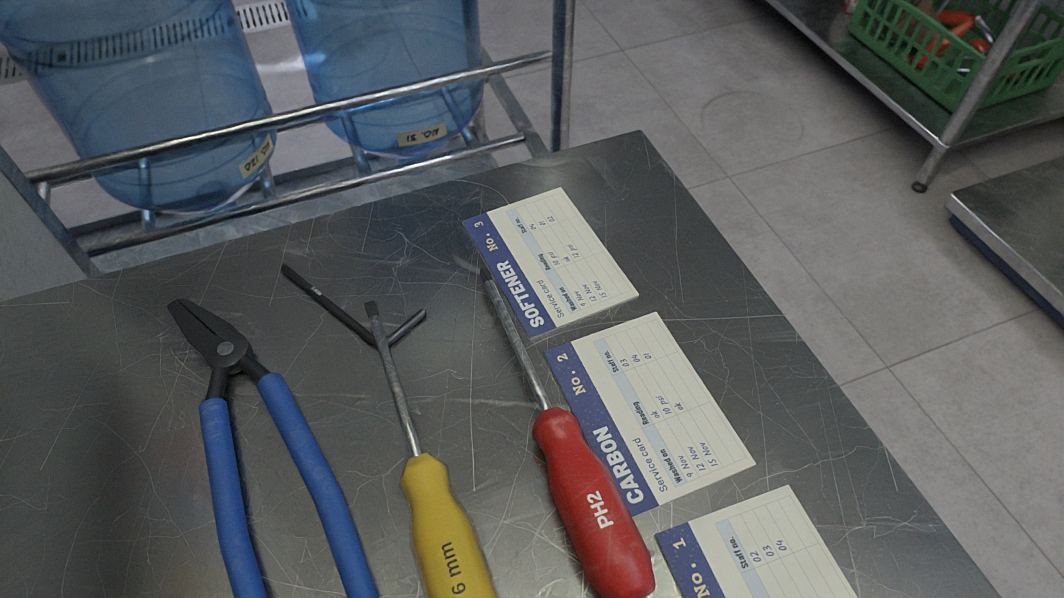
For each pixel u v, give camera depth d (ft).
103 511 1.116
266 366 1.282
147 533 1.094
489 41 6.874
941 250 5.123
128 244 3.283
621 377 1.252
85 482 1.147
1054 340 4.624
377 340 1.254
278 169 5.748
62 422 1.216
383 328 1.333
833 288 4.914
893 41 5.823
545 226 1.484
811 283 4.944
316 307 1.366
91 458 1.173
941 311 4.780
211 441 1.141
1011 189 5.066
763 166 5.715
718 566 1.046
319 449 1.150
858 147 5.839
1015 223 4.857
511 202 1.540
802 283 4.945
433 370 1.273
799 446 1.173
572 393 1.232
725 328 1.324
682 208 1.523
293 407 1.186
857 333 4.675
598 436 1.180
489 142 3.674
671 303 1.362
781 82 6.409
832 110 6.149
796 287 4.923
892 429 4.237
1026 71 5.208
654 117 6.114
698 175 5.650
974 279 4.951
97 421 1.216
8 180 2.021
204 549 1.077
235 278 1.413
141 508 1.119
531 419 1.210
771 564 1.047
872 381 4.446
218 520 1.065
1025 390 4.393
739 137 5.937
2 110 6.275
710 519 1.091
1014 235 4.787
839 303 4.831
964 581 1.036
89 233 4.105
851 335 4.665
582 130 6.015
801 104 6.206
